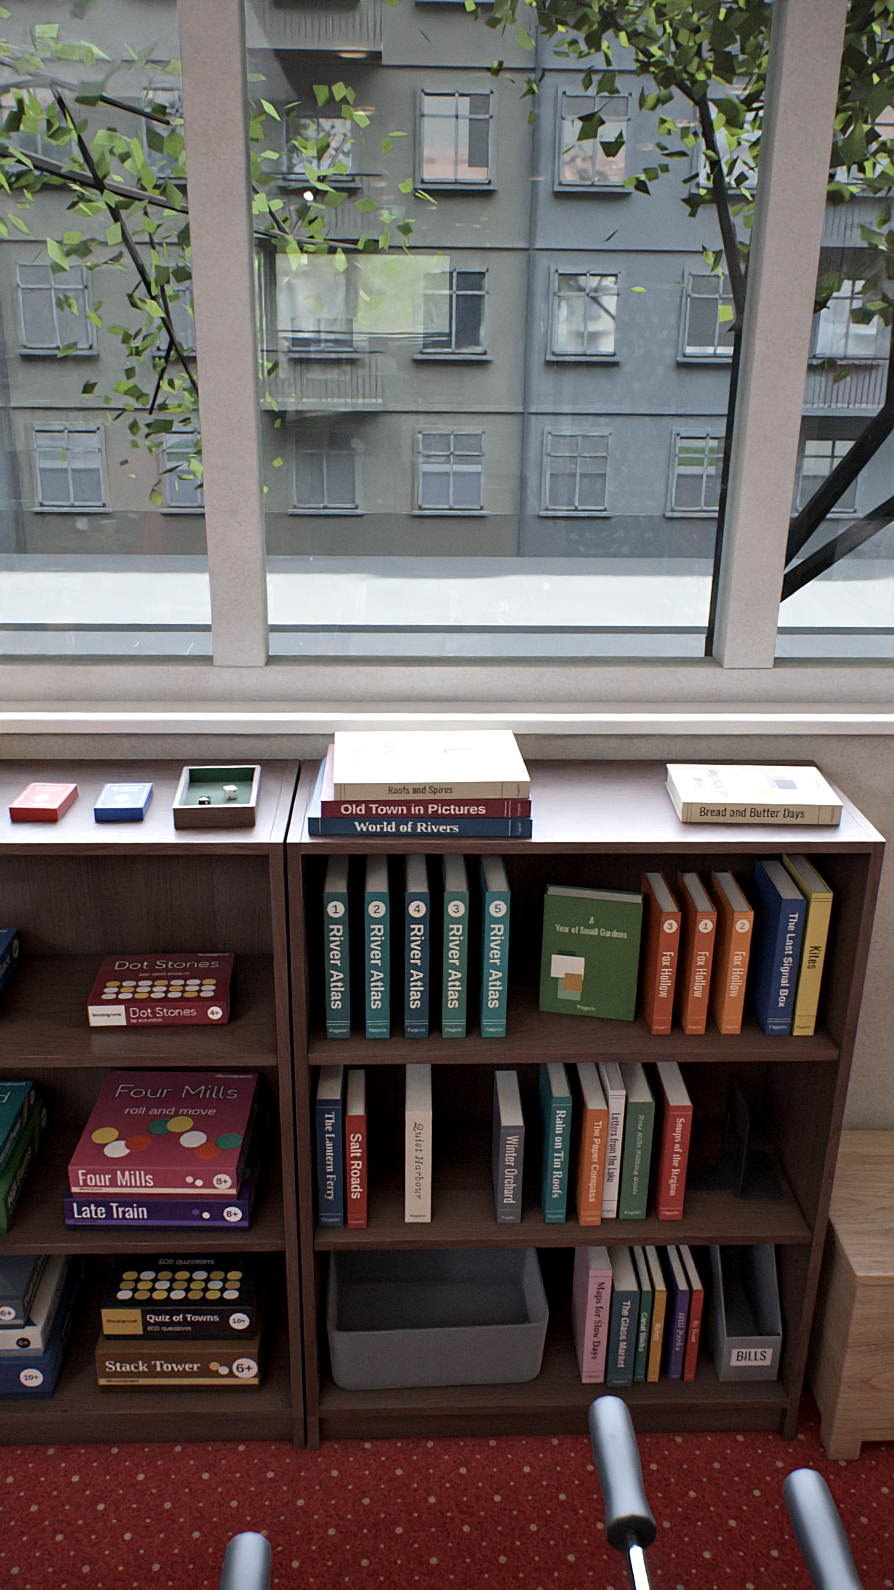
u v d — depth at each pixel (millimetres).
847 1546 950
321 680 1976
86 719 1888
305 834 1679
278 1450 2047
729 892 1837
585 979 1864
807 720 1929
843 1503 1970
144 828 1690
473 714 1933
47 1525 1917
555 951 1857
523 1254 2253
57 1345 2051
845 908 1788
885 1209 2014
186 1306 2004
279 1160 2079
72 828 1687
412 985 1791
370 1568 1859
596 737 1968
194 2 1633
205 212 1723
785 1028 1840
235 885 2007
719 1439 2078
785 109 1702
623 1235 1923
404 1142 2128
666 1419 2079
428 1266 2260
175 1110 2003
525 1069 2153
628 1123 1891
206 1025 1846
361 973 1996
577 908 1825
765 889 1845
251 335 1784
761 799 1736
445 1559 1874
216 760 1941
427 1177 1913
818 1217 1912
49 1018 1860
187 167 1703
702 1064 2161
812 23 1666
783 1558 1882
